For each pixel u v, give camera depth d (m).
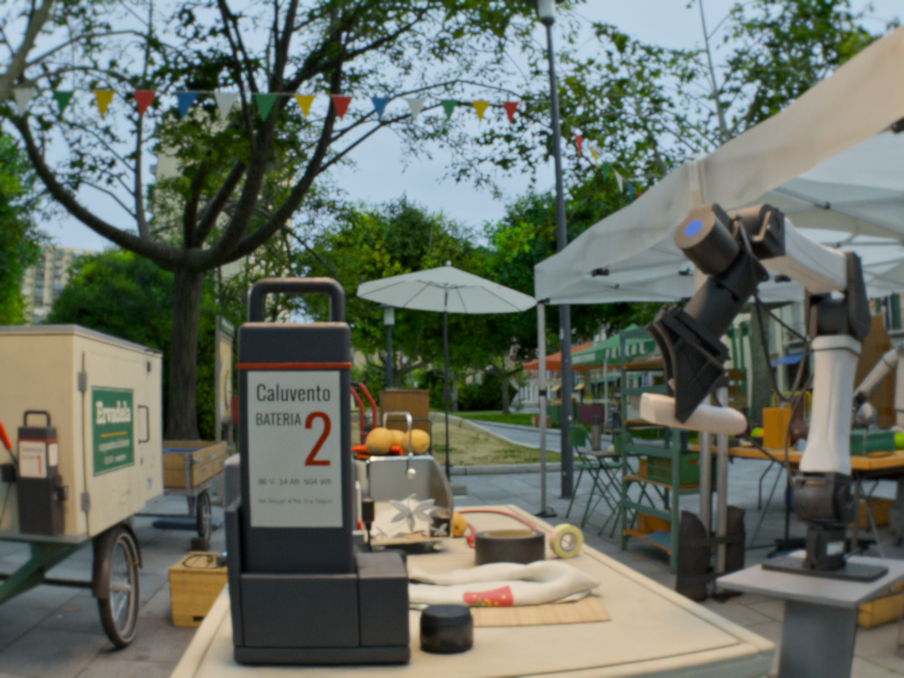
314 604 0.683
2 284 22.868
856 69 2.156
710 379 0.809
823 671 0.871
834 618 0.875
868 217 3.560
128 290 11.757
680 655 0.685
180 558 4.409
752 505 6.155
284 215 10.384
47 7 6.474
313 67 9.989
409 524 1.249
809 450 0.946
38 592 3.251
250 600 0.675
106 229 9.731
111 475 2.401
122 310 11.805
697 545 3.258
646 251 6.270
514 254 36.809
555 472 10.162
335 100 6.599
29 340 2.062
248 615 0.673
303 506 0.702
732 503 6.379
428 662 0.701
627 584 0.992
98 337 2.323
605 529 5.487
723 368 0.790
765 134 2.814
